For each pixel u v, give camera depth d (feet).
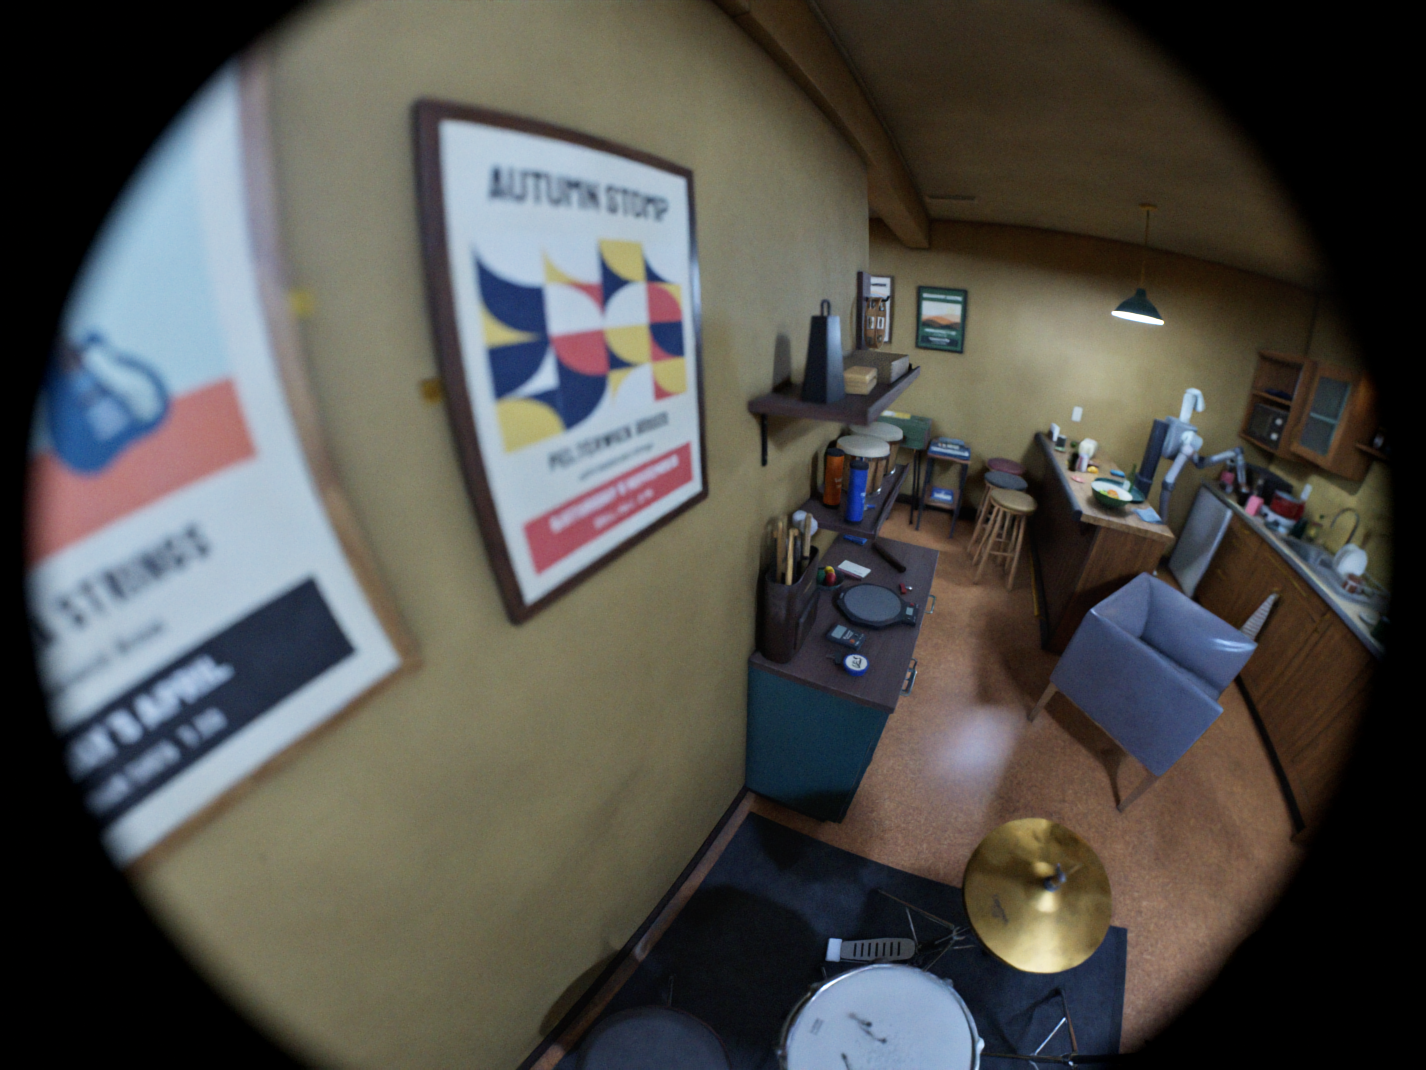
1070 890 1.568
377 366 0.906
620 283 1.497
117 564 0.413
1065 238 7.011
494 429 1.239
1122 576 5.516
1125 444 8.330
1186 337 6.259
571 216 1.205
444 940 1.329
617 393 1.663
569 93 1.014
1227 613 5.565
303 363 0.734
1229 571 5.766
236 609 0.664
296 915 0.755
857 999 1.685
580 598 1.838
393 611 1.054
